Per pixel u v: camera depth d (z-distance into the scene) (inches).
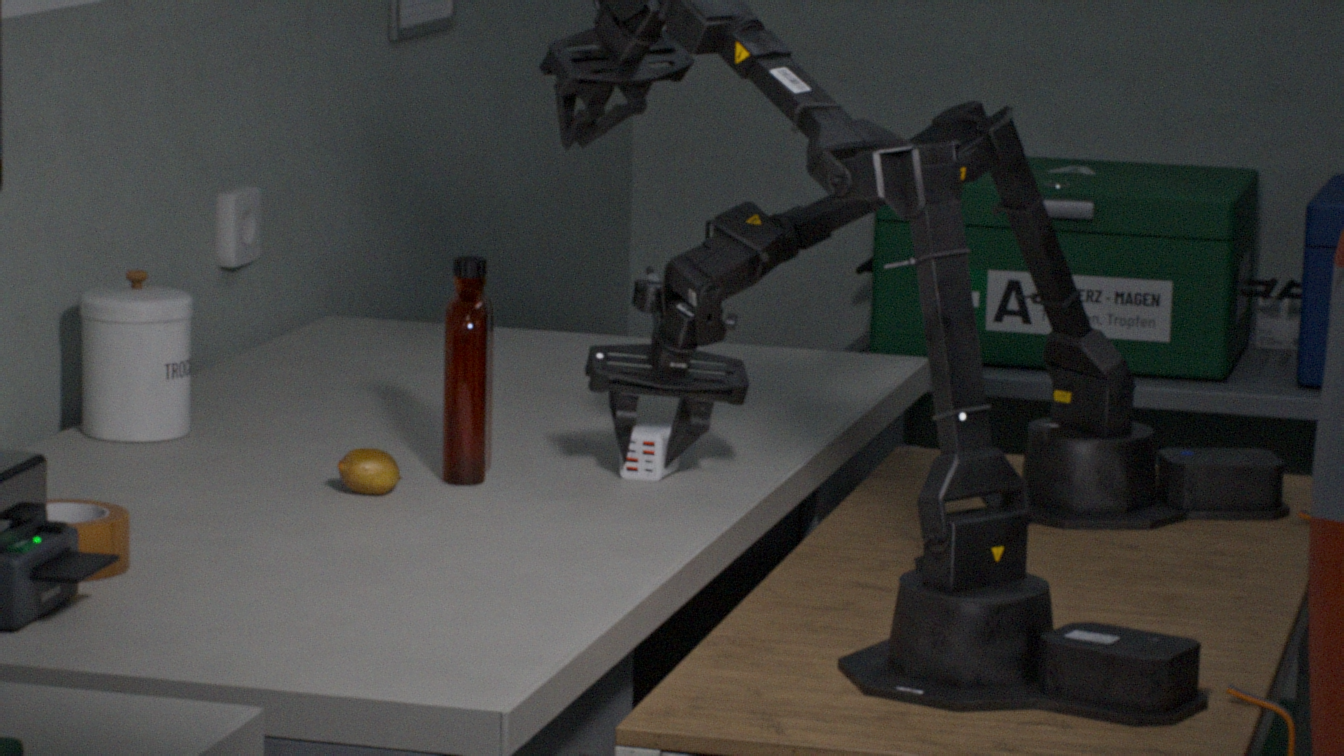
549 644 115.98
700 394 138.05
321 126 175.39
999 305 205.25
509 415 152.31
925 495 119.24
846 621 128.30
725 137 227.17
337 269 178.96
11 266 143.36
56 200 146.95
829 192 120.97
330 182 177.14
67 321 148.82
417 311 191.06
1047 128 222.06
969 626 118.42
